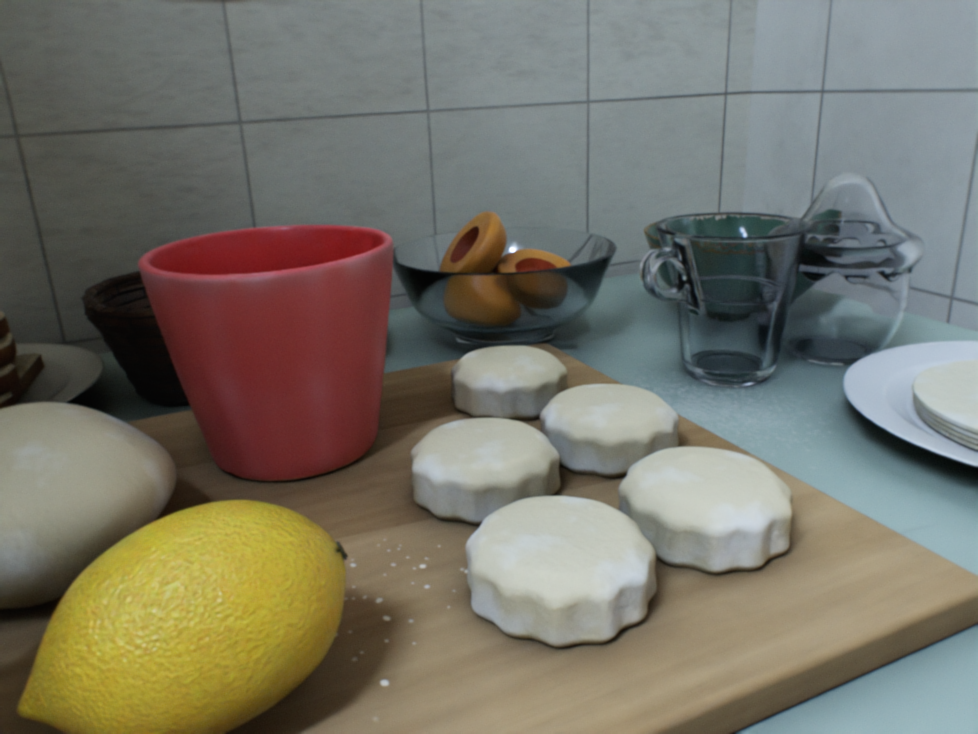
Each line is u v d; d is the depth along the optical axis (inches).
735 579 10.49
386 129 25.32
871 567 10.61
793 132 28.57
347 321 12.75
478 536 10.12
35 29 21.00
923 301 24.83
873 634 9.42
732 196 31.28
